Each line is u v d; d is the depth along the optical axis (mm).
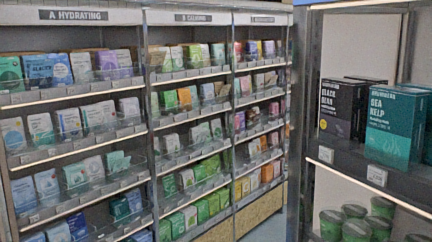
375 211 1116
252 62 3241
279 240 3564
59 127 1958
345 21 1027
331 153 930
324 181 1123
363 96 887
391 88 778
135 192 2514
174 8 2415
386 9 1057
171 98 2583
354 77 964
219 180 3102
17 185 1885
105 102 2250
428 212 697
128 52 2307
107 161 2256
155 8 2292
